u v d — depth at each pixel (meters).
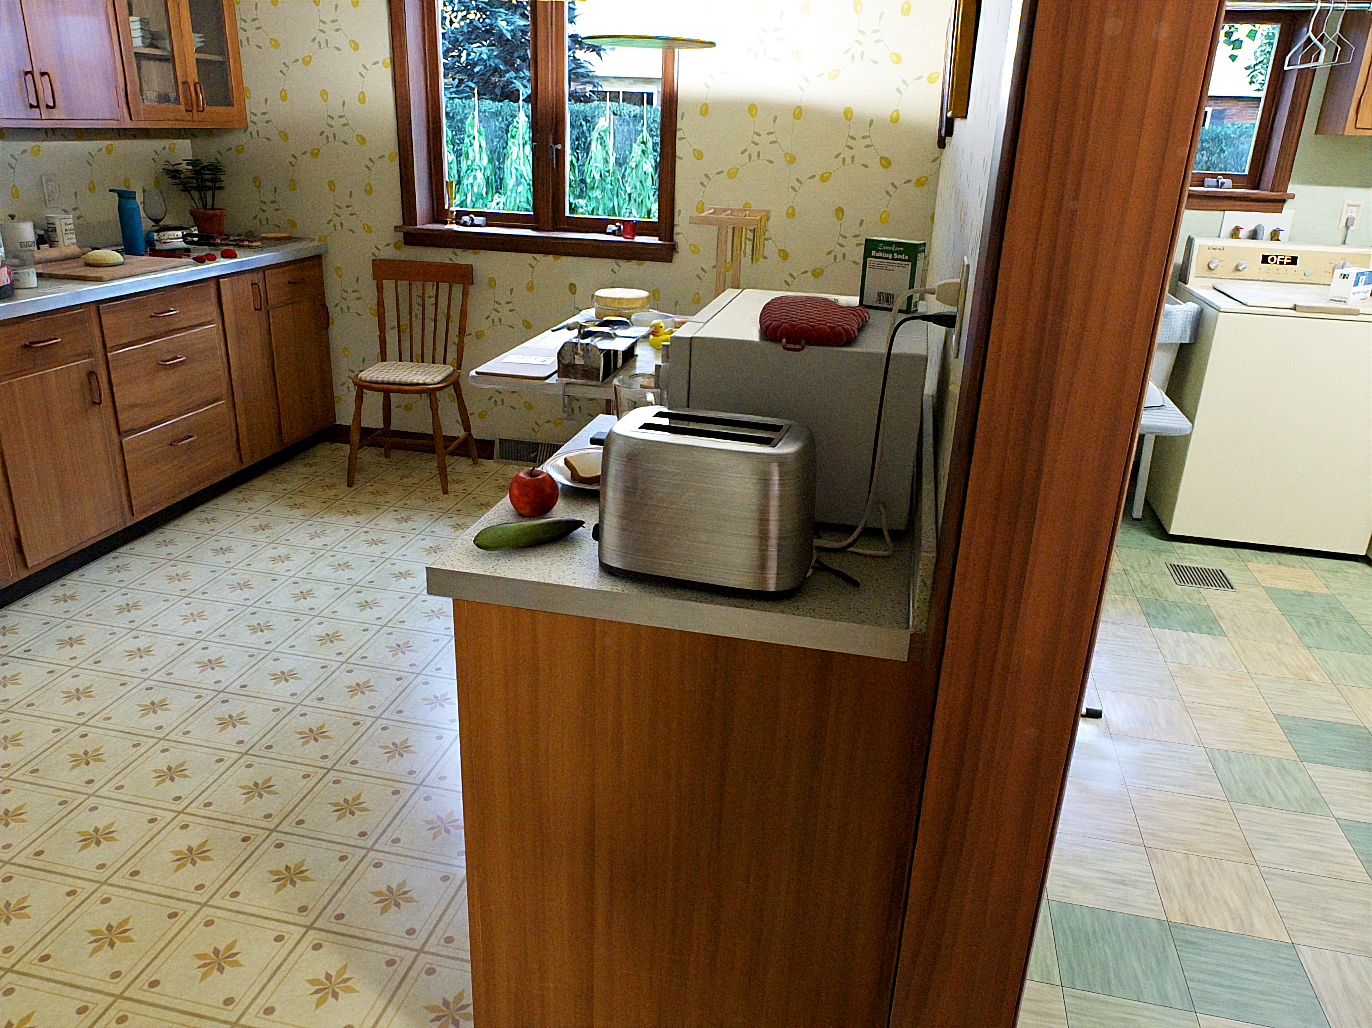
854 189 3.847
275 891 2.010
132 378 3.382
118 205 3.727
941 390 1.571
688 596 1.248
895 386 1.369
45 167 3.677
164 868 2.059
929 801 0.977
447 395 4.528
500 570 1.300
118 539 3.518
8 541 2.984
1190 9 0.712
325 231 4.390
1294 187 4.092
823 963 1.379
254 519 3.809
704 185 3.966
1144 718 2.721
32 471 3.028
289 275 4.175
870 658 1.207
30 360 2.977
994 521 0.868
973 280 1.103
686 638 1.254
